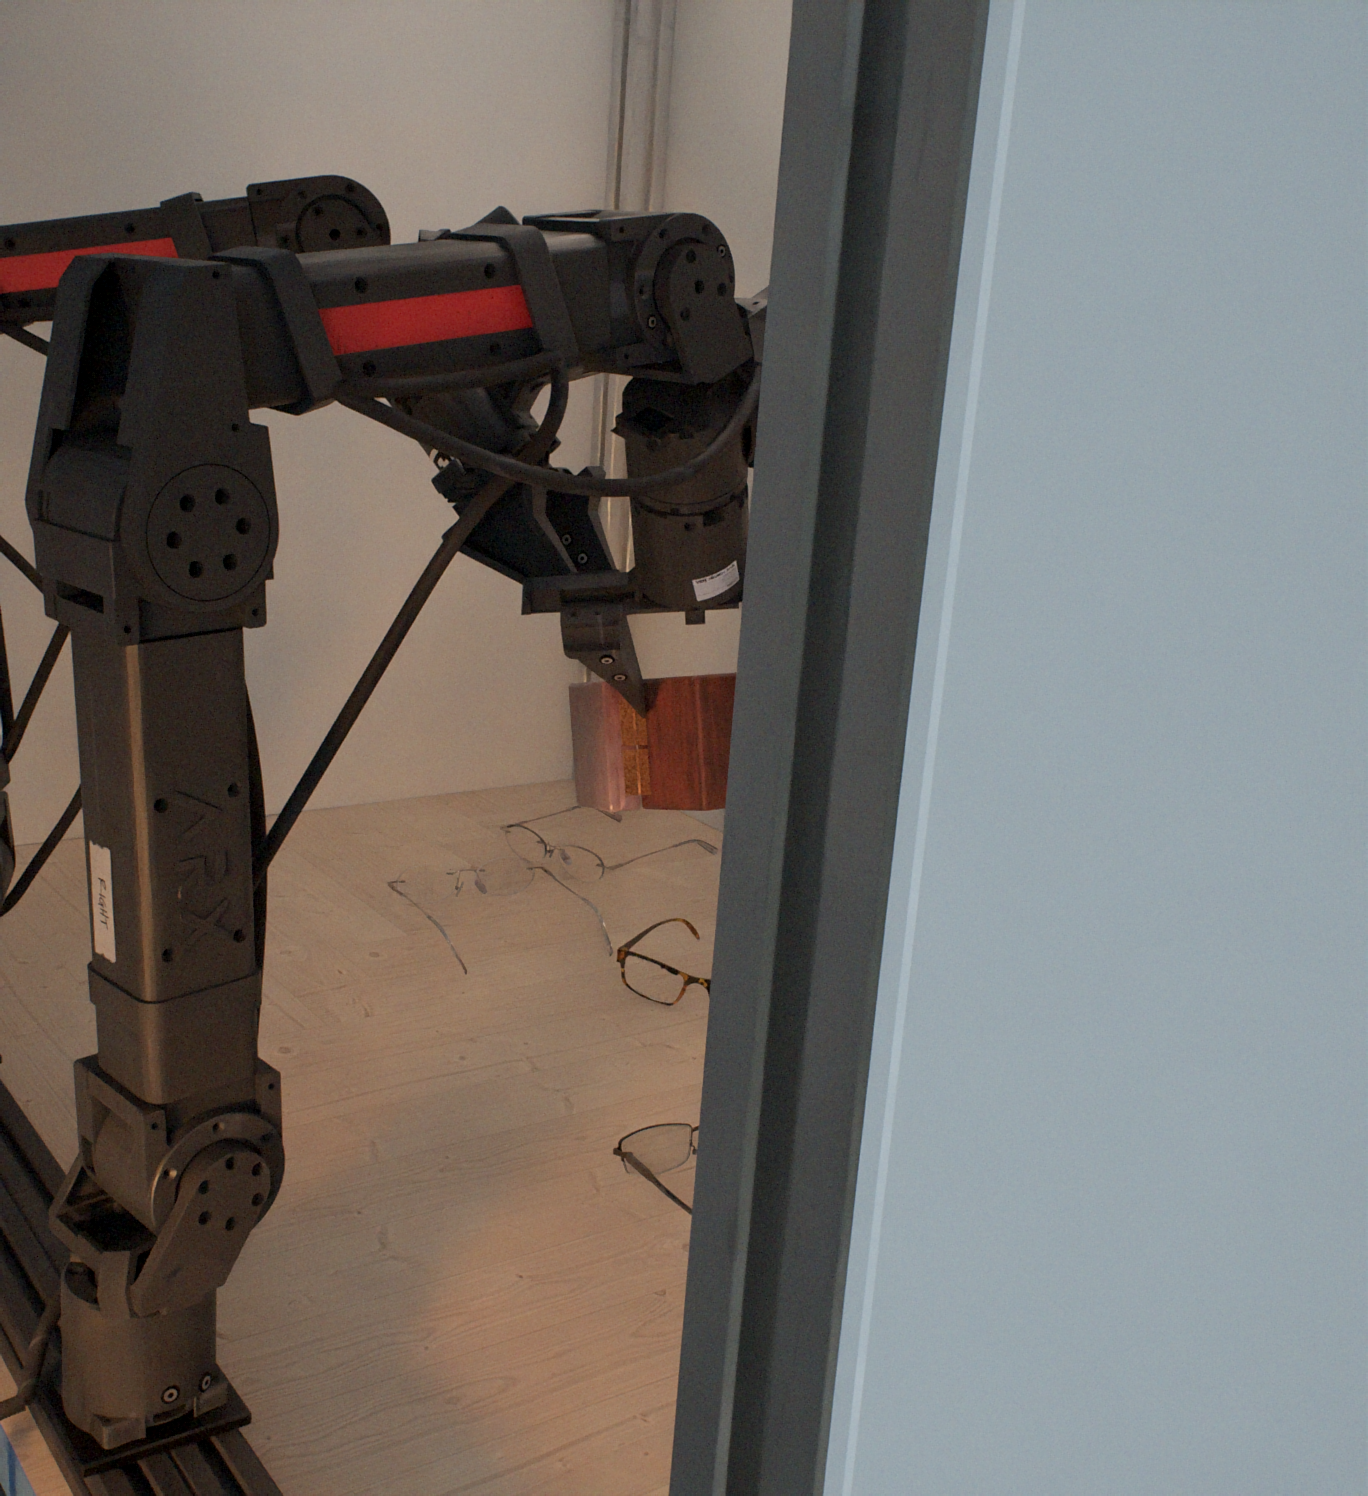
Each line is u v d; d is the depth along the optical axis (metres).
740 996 0.283
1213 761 0.277
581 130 1.603
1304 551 0.275
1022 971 0.264
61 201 1.371
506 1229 0.946
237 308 0.618
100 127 1.373
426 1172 1.000
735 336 0.768
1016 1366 0.290
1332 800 0.298
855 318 0.253
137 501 0.594
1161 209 0.238
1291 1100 0.315
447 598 1.652
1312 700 0.287
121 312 0.657
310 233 0.921
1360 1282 0.347
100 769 0.657
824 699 0.269
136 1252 0.690
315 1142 1.025
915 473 0.238
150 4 1.370
